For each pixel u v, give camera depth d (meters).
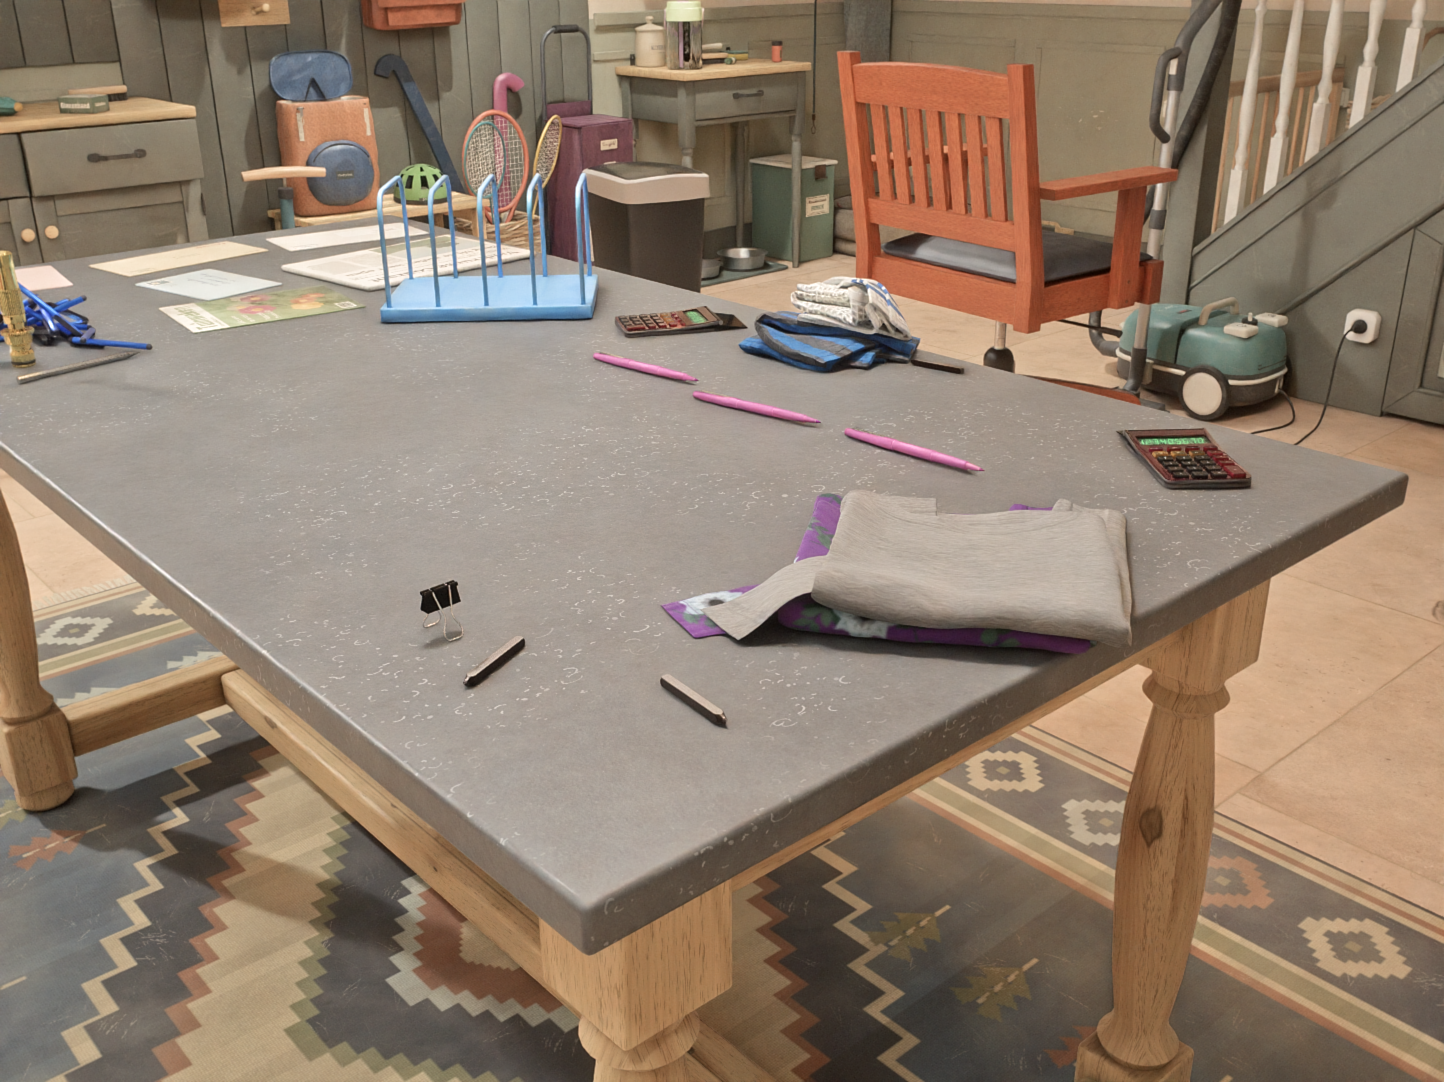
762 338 1.481
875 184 6.274
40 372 1.445
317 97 4.320
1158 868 1.277
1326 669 2.460
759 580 0.971
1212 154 3.946
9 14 3.794
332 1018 1.672
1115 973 1.362
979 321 4.748
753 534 1.047
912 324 4.719
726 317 1.643
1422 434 3.621
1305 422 3.720
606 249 4.272
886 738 0.776
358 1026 1.660
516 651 0.874
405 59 4.591
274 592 0.961
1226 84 3.889
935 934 1.804
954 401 1.346
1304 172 3.726
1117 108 5.309
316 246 2.072
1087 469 1.169
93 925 1.837
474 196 4.730
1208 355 3.708
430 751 0.768
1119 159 5.361
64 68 3.939
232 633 0.911
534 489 1.139
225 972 1.750
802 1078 1.577
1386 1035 1.630
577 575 0.982
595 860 0.675
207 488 1.148
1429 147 3.473
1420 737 2.247
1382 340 3.691
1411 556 2.906
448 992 1.712
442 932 1.817
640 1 5.157
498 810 0.715
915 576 0.917
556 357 1.505
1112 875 1.914
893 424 1.284
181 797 2.113
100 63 3.997
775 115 5.243
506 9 4.782
